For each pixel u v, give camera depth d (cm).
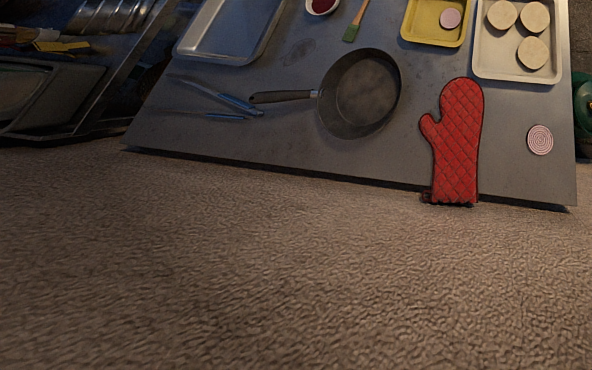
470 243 41.4
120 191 44.8
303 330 25.2
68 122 60.7
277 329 25.0
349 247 37.4
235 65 62.3
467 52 67.0
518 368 24.0
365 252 36.8
